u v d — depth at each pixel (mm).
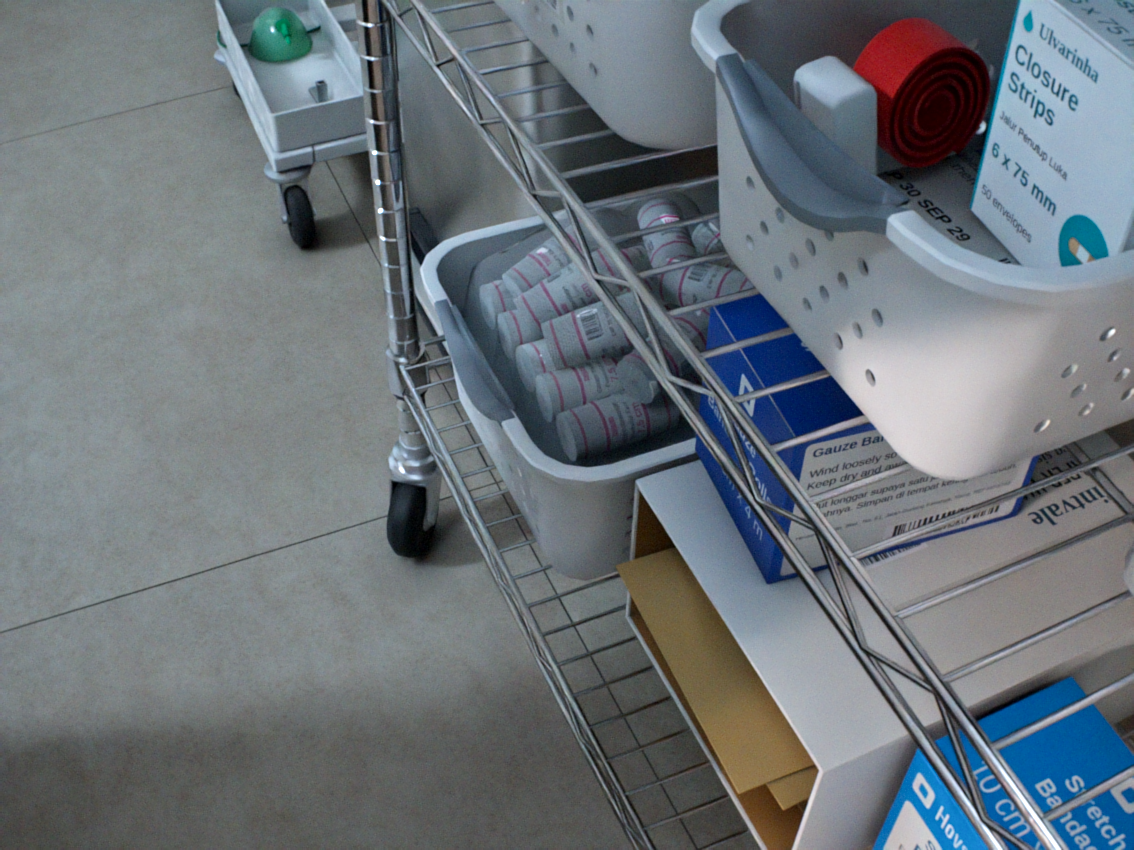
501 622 1087
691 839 940
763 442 423
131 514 1168
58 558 1126
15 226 1513
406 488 1091
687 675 701
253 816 944
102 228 1507
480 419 905
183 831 932
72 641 1059
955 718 346
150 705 1015
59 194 1564
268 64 1556
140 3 1983
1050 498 724
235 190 1565
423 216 1377
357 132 1430
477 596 1107
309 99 1489
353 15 1666
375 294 1411
